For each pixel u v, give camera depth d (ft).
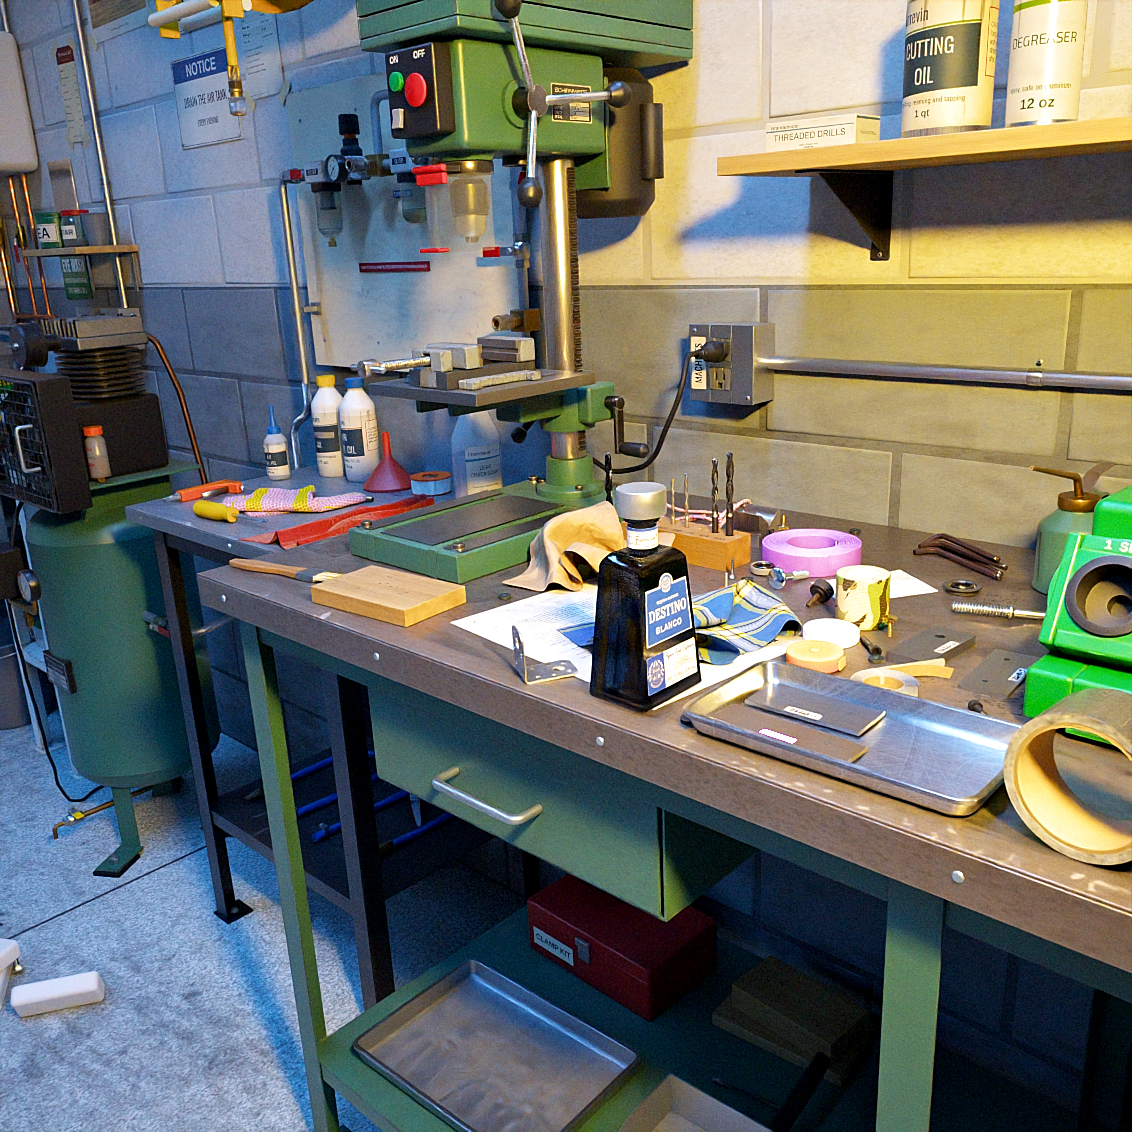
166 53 7.401
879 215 4.123
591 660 3.174
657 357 5.098
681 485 5.192
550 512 4.469
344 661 3.827
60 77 8.556
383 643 3.422
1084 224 3.672
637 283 5.077
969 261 3.971
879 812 2.291
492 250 5.357
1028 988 4.571
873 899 5.020
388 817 6.466
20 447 6.289
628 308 5.147
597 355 5.358
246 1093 5.473
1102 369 3.749
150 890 7.261
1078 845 2.083
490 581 3.958
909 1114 2.535
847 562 3.850
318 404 6.518
